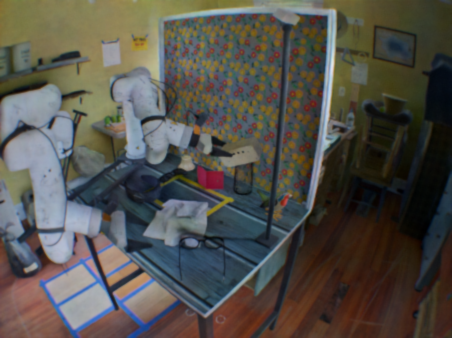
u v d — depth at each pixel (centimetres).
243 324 147.2
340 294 163.9
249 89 103.4
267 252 81.6
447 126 160.1
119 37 257.6
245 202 107.1
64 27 202.5
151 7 272.9
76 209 60.3
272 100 98.6
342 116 300.5
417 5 191.2
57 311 138.8
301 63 85.6
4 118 45.0
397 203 266.1
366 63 262.9
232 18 95.5
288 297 165.8
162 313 152.4
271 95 98.1
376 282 169.1
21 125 51.4
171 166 134.7
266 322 126.8
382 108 239.2
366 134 245.3
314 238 221.1
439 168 175.1
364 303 153.3
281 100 65.4
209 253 81.1
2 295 135.4
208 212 100.6
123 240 63.5
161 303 159.8
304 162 98.9
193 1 317.2
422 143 196.4
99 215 63.3
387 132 275.7
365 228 229.8
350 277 177.4
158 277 71.1
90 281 169.2
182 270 74.2
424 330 97.6
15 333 111.1
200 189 115.4
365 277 175.4
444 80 148.0
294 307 157.7
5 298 134.0
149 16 276.3
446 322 70.6
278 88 95.1
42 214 52.4
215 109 118.3
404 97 247.2
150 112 82.6
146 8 268.3
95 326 135.4
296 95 91.5
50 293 151.2
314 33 78.2
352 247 207.6
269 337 137.7
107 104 277.0
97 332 131.6
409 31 212.4
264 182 114.6
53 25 192.0
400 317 135.4
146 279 178.0
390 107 233.0
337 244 212.5
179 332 140.3
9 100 46.7
